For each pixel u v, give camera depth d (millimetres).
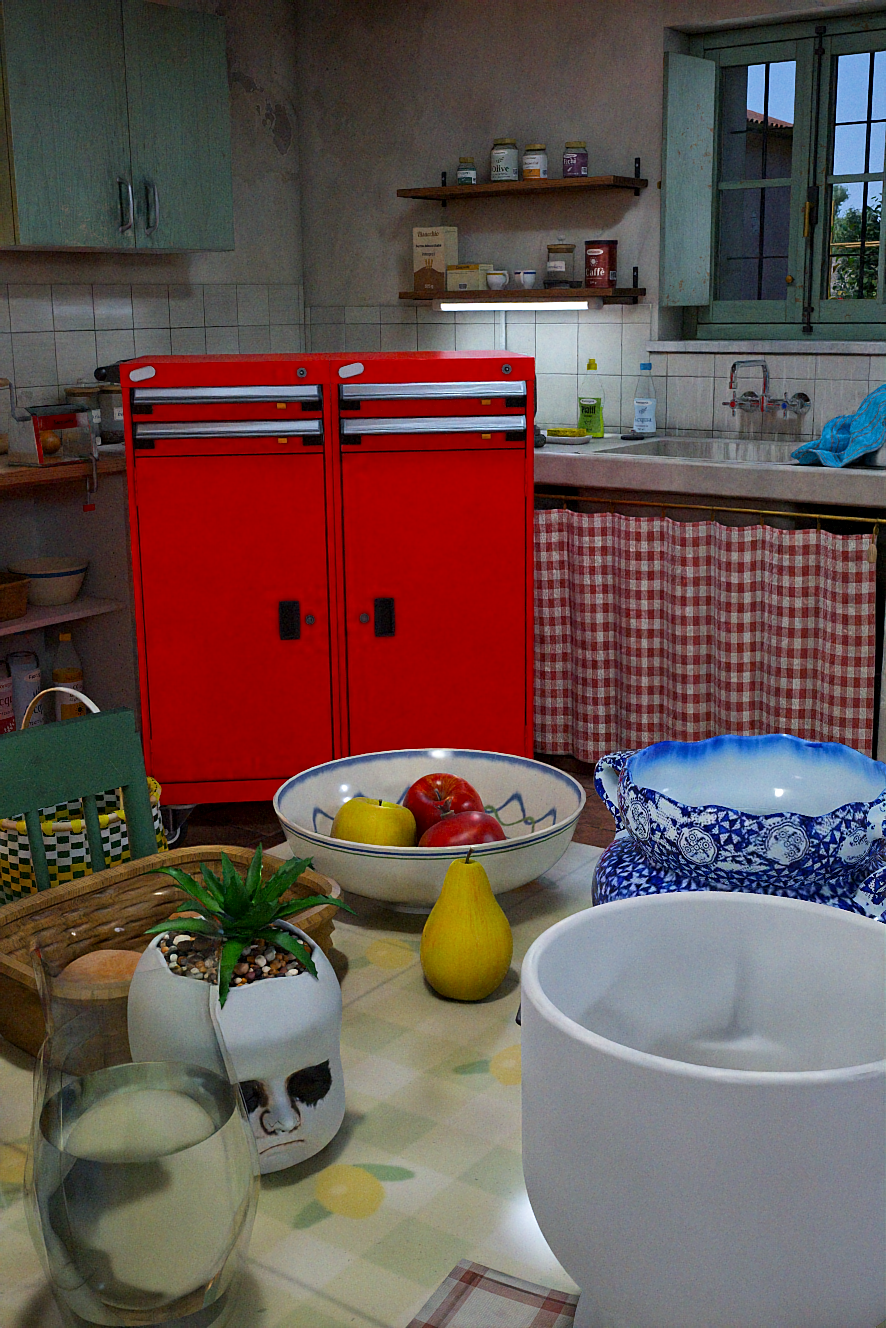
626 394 4426
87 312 4331
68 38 3806
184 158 4173
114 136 3965
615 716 4013
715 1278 613
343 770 1396
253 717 3488
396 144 4741
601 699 4001
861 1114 598
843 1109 595
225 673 3458
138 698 4155
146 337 4524
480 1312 761
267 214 4893
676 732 3873
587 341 4468
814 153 4114
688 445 4200
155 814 3191
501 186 4319
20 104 3714
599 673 3978
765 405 4091
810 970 768
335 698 3497
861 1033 752
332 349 5041
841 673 3565
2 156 3739
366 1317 760
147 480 3341
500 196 4558
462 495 3417
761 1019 788
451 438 3385
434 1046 1035
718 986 790
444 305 4580
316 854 1214
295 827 1220
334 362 3321
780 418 4161
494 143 4393
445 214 4687
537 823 1361
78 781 1463
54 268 4229
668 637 3831
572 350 4504
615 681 3984
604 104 4298
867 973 744
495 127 4521
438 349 4788
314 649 3465
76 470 3807
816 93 4080
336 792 1388
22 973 988
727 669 3731
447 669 3507
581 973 755
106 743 1479
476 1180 877
